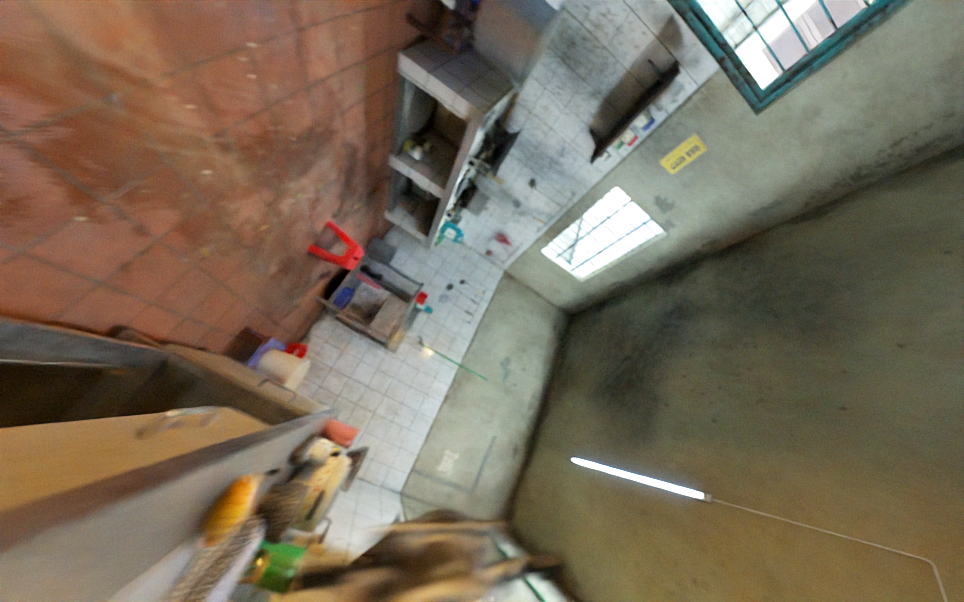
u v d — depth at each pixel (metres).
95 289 0.629
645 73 1.386
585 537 1.817
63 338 0.480
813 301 1.343
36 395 0.477
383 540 0.149
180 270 0.851
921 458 0.795
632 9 1.188
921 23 0.859
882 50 0.955
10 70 0.352
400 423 2.515
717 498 1.285
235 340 1.373
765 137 1.390
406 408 2.585
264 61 0.726
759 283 1.680
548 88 1.647
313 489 0.861
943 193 1.045
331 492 0.887
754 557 1.040
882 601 0.718
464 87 1.425
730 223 1.902
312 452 0.866
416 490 2.384
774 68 3.810
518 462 2.935
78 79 0.423
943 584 0.646
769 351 1.430
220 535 0.332
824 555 0.875
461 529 0.160
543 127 1.884
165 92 0.556
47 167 0.444
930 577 0.670
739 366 1.543
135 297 0.747
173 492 0.232
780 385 1.300
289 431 0.566
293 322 1.973
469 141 1.571
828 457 1.006
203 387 0.816
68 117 0.437
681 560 1.263
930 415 0.822
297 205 1.283
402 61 1.313
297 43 0.786
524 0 1.026
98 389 0.591
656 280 2.678
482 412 2.933
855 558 0.810
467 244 3.498
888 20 0.890
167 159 0.640
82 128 0.462
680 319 2.153
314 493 0.857
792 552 0.951
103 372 0.594
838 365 1.125
